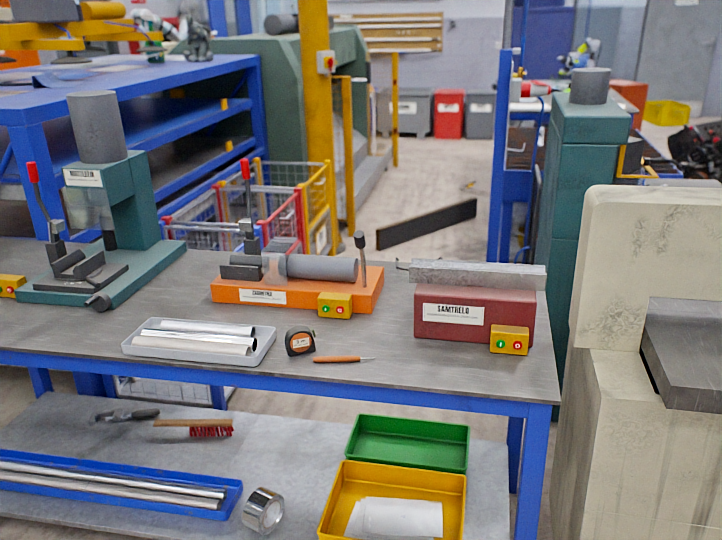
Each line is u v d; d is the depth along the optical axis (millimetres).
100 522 1872
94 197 1833
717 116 8878
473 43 7832
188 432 2251
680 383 1284
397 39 7951
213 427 2214
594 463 1454
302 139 4349
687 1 8270
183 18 7647
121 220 2013
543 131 4257
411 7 7807
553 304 2384
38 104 2177
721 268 1416
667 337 1456
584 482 1530
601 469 1457
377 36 8021
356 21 7999
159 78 2918
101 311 1721
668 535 1496
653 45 8608
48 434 2263
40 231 2282
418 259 1583
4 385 2951
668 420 1368
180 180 3269
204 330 1555
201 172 3500
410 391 1393
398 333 1578
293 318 1667
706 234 1391
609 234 1435
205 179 4208
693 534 1479
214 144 4040
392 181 6127
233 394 2834
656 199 1406
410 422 2170
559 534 1903
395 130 6486
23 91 2507
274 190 3452
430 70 8072
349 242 4595
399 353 1489
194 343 1475
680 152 5174
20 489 1988
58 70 3329
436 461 2074
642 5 11006
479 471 2032
